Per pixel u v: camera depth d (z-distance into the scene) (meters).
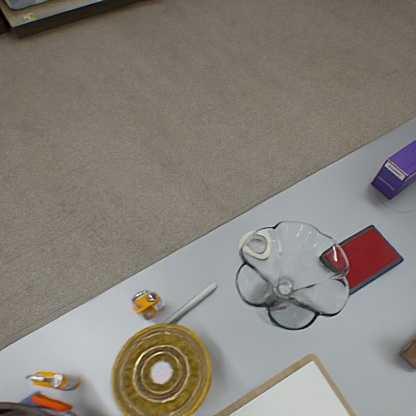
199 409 0.368
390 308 0.430
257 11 2.202
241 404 0.369
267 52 2.014
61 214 1.449
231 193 1.539
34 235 1.398
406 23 2.218
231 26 2.115
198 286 0.431
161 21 2.105
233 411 0.366
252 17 2.169
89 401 0.366
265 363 0.392
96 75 1.855
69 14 2.014
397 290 0.441
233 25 2.121
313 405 0.371
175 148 1.645
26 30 1.951
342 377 0.389
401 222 0.490
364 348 0.406
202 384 0.321
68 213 1.452
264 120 1.758
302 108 1.811
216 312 0.417
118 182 1.538
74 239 1.398
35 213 1.445
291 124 1.754
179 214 1.476
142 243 1.404
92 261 1.357
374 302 0.432
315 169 1.625
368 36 2.133
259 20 2.158
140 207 1.483
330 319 0.420
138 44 1.993
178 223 1.455
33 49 1.929
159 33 2.049
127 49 1.967
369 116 1.807
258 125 1.740
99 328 0.402
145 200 1.501
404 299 0.436
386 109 1.838
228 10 2.192
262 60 1.978
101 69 1.879
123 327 0.403
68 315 0.407
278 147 1.678
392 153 0.549
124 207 1.479
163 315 0.412
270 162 1.632
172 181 1.554
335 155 1.672
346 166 0.532
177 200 1.509
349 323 0.419
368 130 1.760
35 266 1.336
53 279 1.316
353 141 1.720
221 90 1.846
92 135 1.658
